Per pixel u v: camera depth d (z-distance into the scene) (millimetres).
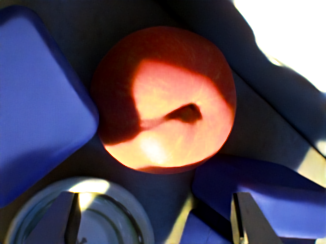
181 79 321
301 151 462
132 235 384
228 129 346
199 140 332
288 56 365
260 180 356
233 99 344
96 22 376
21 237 351
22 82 279
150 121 322
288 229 357
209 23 389
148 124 322
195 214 399
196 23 401
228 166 376
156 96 318
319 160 472
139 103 319
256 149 441
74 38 371
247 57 402
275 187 351
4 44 274
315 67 356
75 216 243
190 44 332
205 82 329
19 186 282
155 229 407
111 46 382
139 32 339
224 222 376
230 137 430
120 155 342
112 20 381
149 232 378
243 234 227
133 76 320
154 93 318
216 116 334
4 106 276
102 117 341
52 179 371
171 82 319
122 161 349
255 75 421
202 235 386
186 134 326
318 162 471
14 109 278
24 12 278
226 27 380
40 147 285
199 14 386
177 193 413
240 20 360
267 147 446
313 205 361
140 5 390
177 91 321
